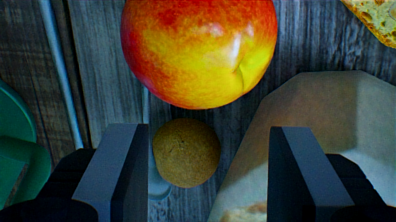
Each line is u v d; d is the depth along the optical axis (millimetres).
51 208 68
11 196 479
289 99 322
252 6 268
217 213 298
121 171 86
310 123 296
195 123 373
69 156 103
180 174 361
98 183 81
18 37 377
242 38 264
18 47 382
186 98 274
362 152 271
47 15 347
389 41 318
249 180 287
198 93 270
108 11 351
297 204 80
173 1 265
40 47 378
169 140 365
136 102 389
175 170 361
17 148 362
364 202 86
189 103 278
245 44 265
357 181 94
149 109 372
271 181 108
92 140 420
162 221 458
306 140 101
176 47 260
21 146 361
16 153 361
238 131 386
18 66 392
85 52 373
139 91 383
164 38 262
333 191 80
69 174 95
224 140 393
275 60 347
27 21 368
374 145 277
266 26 273
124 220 77
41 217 66
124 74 377
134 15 274
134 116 397
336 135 283
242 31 264
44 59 384
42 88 400
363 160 270
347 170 99
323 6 320
